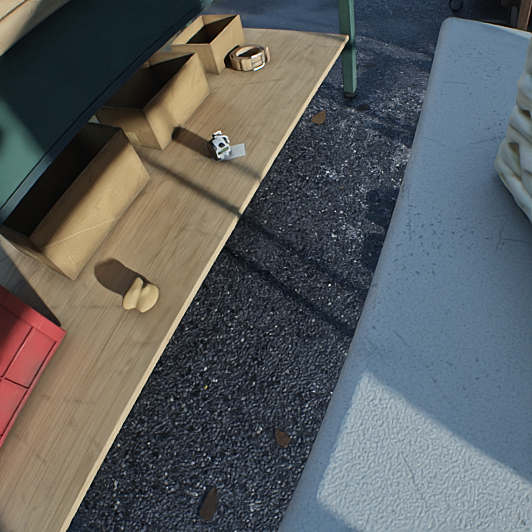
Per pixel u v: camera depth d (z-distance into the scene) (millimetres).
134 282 775
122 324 770
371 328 181
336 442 157
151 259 840
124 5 410
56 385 726
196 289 792
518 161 180
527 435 140
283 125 983
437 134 234
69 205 776
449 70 266
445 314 175
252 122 1011
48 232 749
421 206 208
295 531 142
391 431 154
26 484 628
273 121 998
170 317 758
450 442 147
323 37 1186
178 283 795
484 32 289
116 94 1045
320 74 1075
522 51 268
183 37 1169
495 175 210
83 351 755
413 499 139
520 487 130
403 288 186
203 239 840
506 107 237
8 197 366
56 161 958
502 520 126
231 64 1188
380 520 137
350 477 148
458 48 280
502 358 159
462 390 157
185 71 992
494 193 204
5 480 636
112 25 408
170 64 1082
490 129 229
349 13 1103
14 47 313
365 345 177
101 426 668
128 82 1069
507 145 181
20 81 334
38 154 384
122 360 729
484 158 217
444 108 245
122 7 409
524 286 173
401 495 140
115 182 871
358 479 147
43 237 741
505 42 278
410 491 140
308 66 1107
